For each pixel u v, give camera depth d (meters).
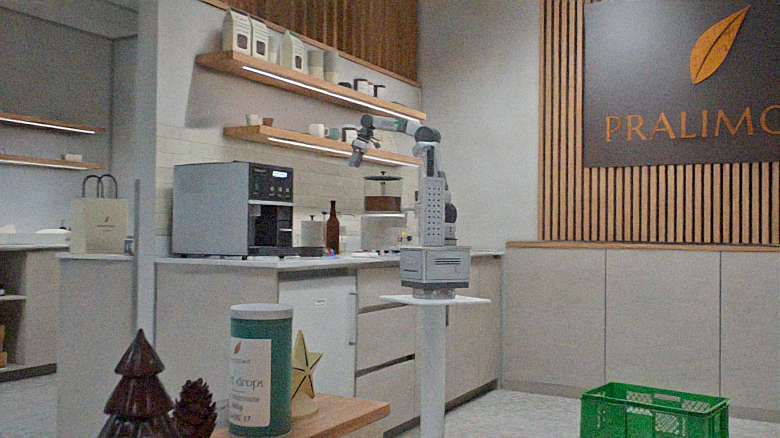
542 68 4.764
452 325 4.189
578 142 4.637
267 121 3.479
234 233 2.897
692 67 4.291
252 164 2.887
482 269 4.591
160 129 3.083
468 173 5.034
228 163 2.921
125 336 3.202
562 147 4.687
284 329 1.206
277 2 3.840
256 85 3.640
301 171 3.966
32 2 5.716
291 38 3.677
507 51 4.916
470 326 4.422
